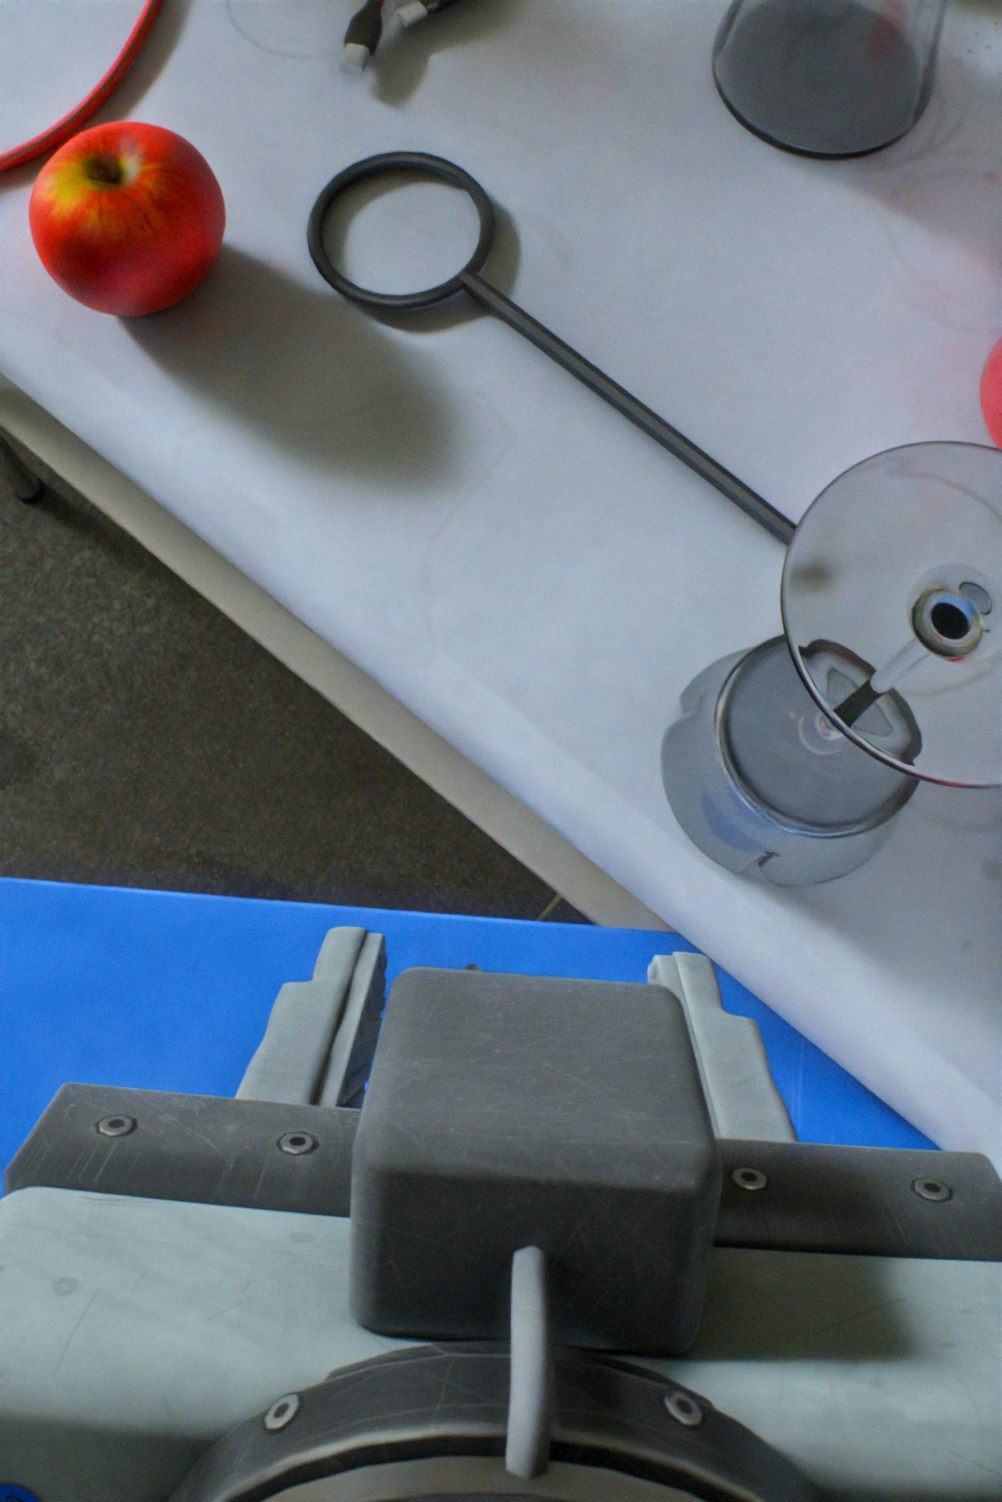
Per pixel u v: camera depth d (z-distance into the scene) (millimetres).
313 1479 92
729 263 467
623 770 422
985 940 407
